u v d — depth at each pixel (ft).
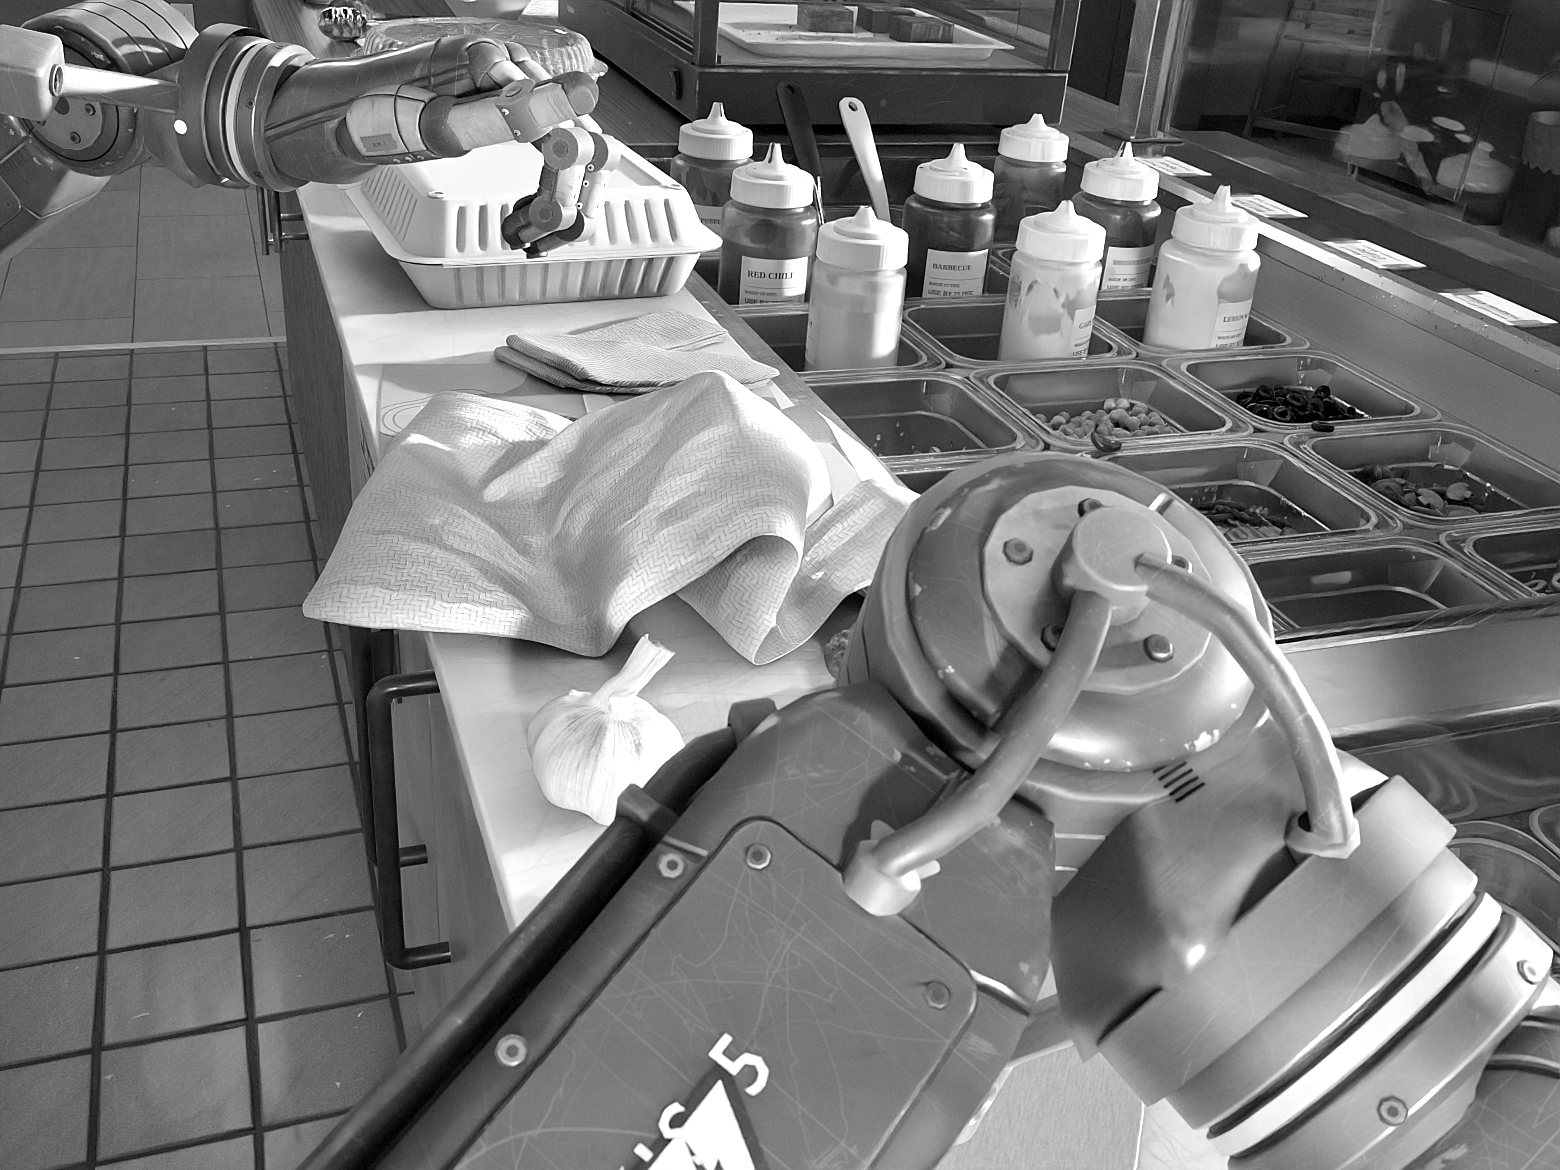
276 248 6.415
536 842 1.756
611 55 6.411
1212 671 0.753
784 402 3.051
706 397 2.209
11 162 2.113
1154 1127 1.443
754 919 0.674
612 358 3.096
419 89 1.886
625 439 2.319
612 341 3.161
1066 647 0.709
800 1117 0.631
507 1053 0.629
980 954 0.684
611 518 2.202
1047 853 0.721
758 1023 0.649
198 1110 5.148
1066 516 0.783
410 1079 0.638
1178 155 5.508
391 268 3.648
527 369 3.063
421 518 2.256
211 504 9.194
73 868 6.187
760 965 0.663
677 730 1.830
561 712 1.772
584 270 3.461
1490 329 3.775
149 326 11.850
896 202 5.459
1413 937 0.700
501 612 2.117
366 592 2.098
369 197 3.651
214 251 13.678
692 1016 0.647
